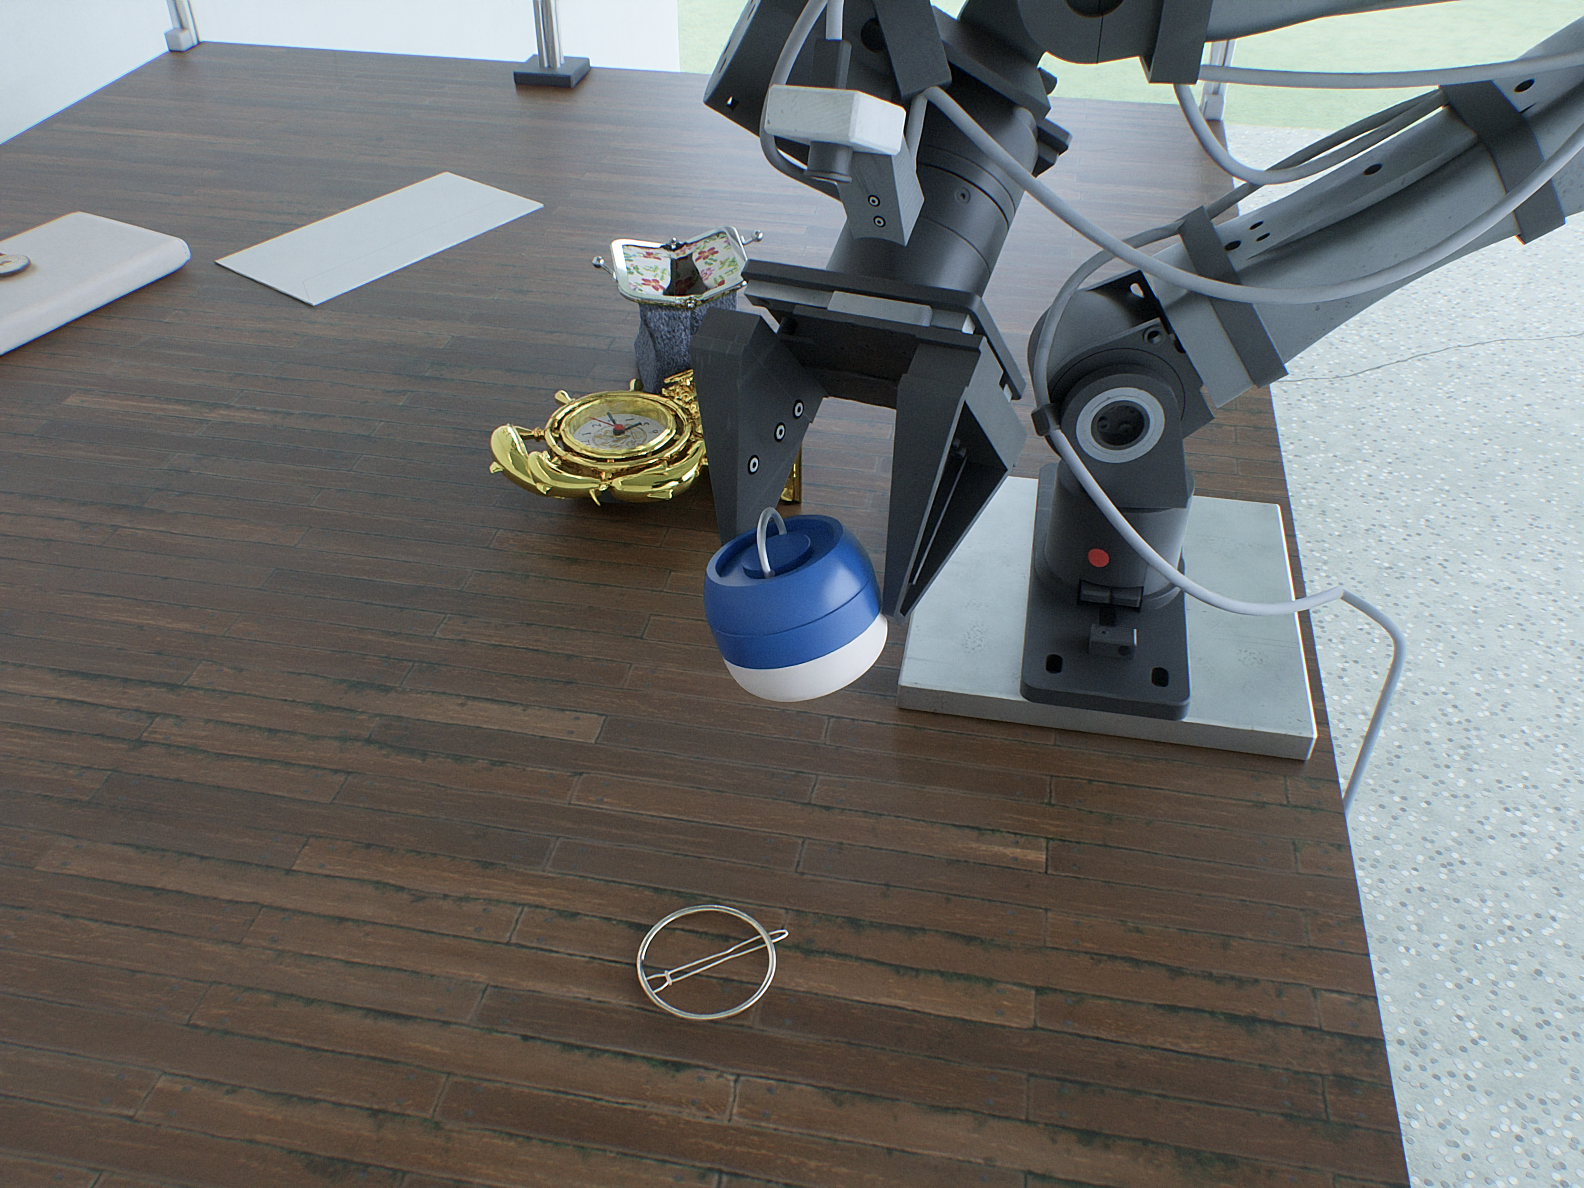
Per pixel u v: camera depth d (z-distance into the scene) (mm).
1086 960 533
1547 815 1836
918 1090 488
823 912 550
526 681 659
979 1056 499
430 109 1292
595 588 716
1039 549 687
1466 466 2514
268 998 517
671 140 1231
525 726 634
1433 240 547
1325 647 2108
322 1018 510
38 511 768
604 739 628
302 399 867
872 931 543
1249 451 825
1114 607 668
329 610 700
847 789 604
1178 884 563
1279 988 523
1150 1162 467
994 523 734
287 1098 484
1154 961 533
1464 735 1957
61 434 833
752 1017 512
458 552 740
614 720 638
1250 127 3913
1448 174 537
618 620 695
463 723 635
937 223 525
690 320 821
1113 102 1318
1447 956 1655
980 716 637
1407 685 2040
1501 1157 1452
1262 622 669
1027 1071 495
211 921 545
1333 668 2069
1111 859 573
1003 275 1015
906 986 523
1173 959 533
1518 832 1812
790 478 767
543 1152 469
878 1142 473
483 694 651
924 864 570
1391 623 660
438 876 564
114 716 638
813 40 512
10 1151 468
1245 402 871
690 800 598
